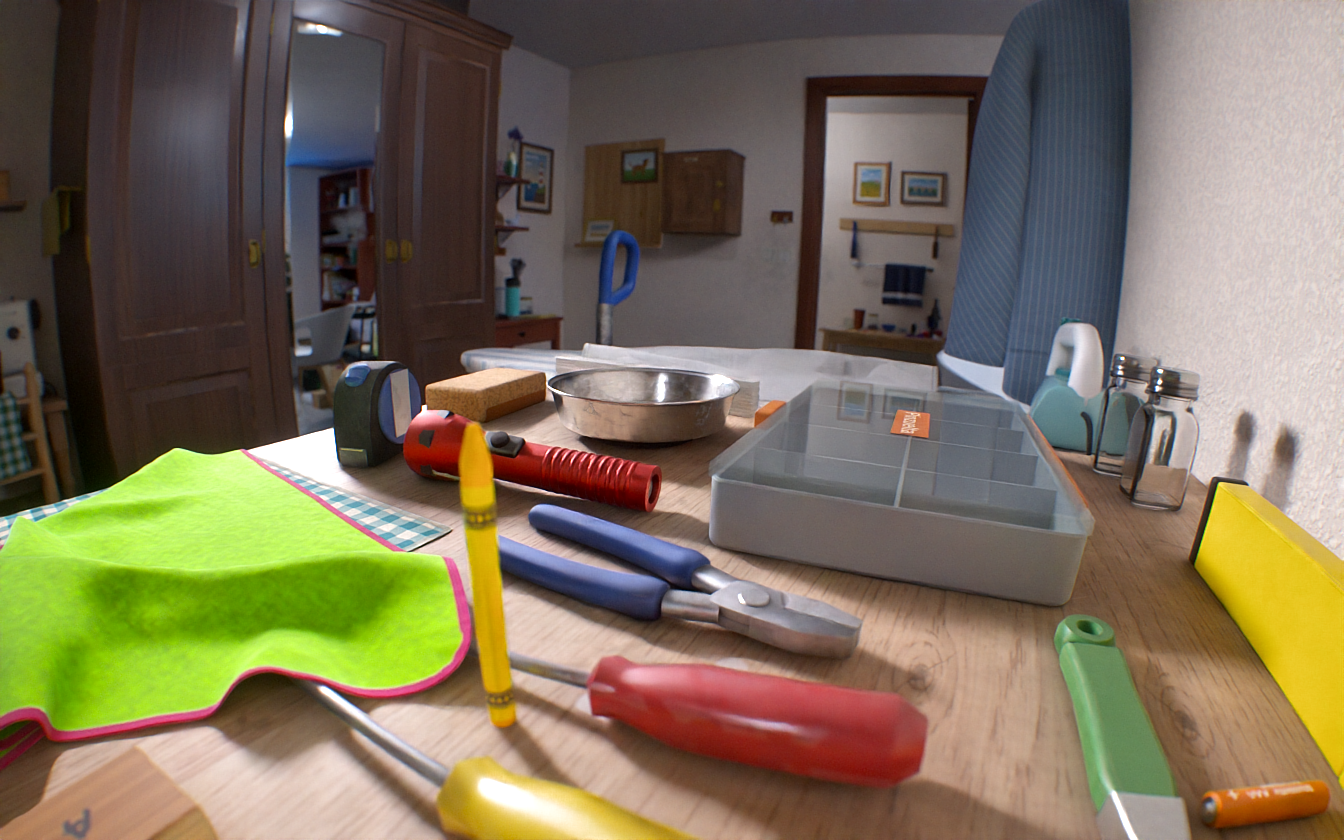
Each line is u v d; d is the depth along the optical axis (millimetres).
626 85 3227
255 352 1502
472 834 114
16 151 1091
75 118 998
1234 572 212
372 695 165
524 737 159
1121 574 255
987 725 163
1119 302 807
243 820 112
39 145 1149
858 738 133
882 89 2645
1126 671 165
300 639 183
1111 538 297
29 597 141
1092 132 760
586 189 3456
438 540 280
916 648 206
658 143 3193
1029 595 231
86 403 1229
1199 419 450
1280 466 297
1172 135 533
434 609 203
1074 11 728
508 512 318
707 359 935
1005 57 808
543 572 237
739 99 2970
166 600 181
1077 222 804
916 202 4021
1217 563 230
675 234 3264
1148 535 299
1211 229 437
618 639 211
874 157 4087
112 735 125
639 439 418
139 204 1118
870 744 131
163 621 174
